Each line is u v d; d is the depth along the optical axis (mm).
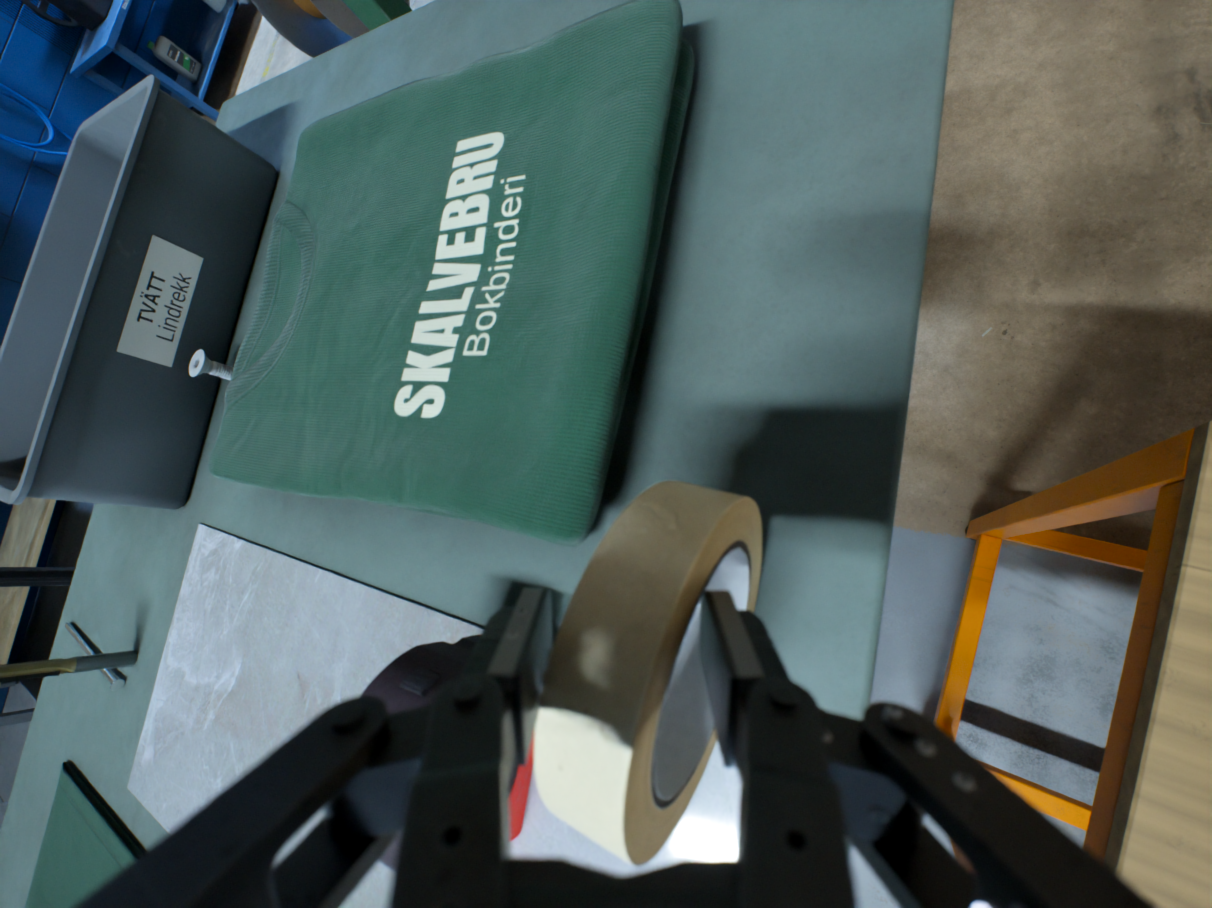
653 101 222
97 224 467
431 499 234
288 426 313
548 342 227
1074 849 60
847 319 206
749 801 61
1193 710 230
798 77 238
